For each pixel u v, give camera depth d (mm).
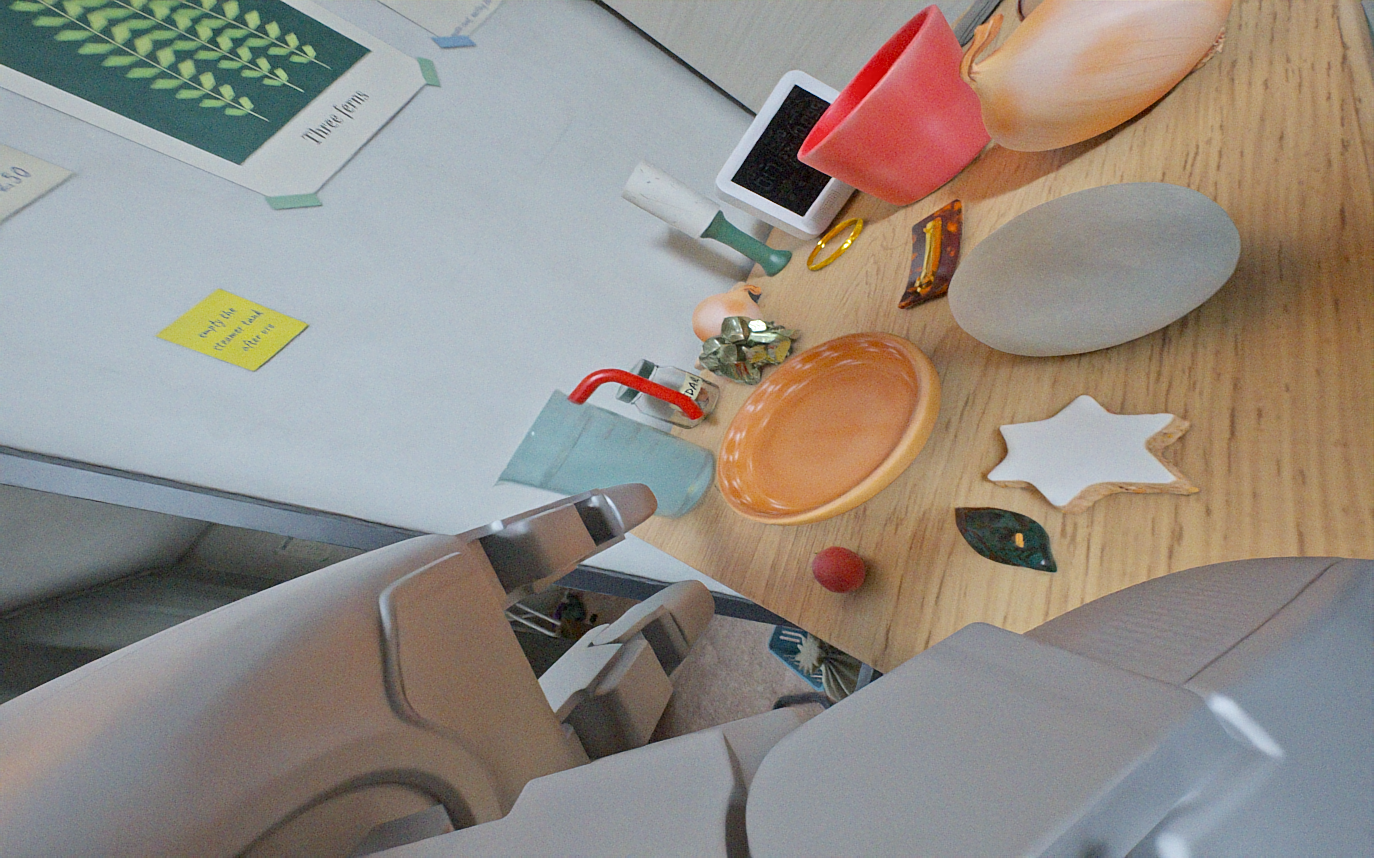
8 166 323
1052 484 126
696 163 612
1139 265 109
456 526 417
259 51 402
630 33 594
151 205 355
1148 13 145
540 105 520
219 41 390
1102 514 119
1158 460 110
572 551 107
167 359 346
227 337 363
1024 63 170
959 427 174
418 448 413
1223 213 109
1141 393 127
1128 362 135
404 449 408
